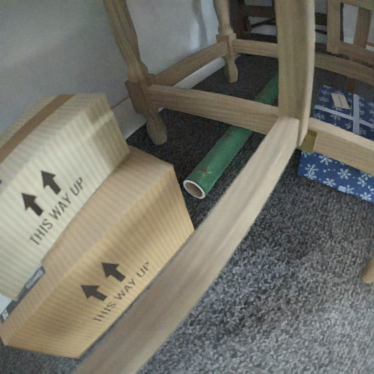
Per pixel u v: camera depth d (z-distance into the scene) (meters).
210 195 0.411
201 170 0.394
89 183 0.241
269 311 0.263
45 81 0.354
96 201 0.244
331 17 0.362
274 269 0.302
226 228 0.150
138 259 0.274
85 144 0.221
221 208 0.161
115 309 0.277
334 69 0.437
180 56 0.621
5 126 0.320
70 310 0.207
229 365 0.224
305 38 0.144
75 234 0.220
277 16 0.143
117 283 0.258
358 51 0.383
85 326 0.237
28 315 0.161
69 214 0.226
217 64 0.756
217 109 0.346
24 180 0.168
